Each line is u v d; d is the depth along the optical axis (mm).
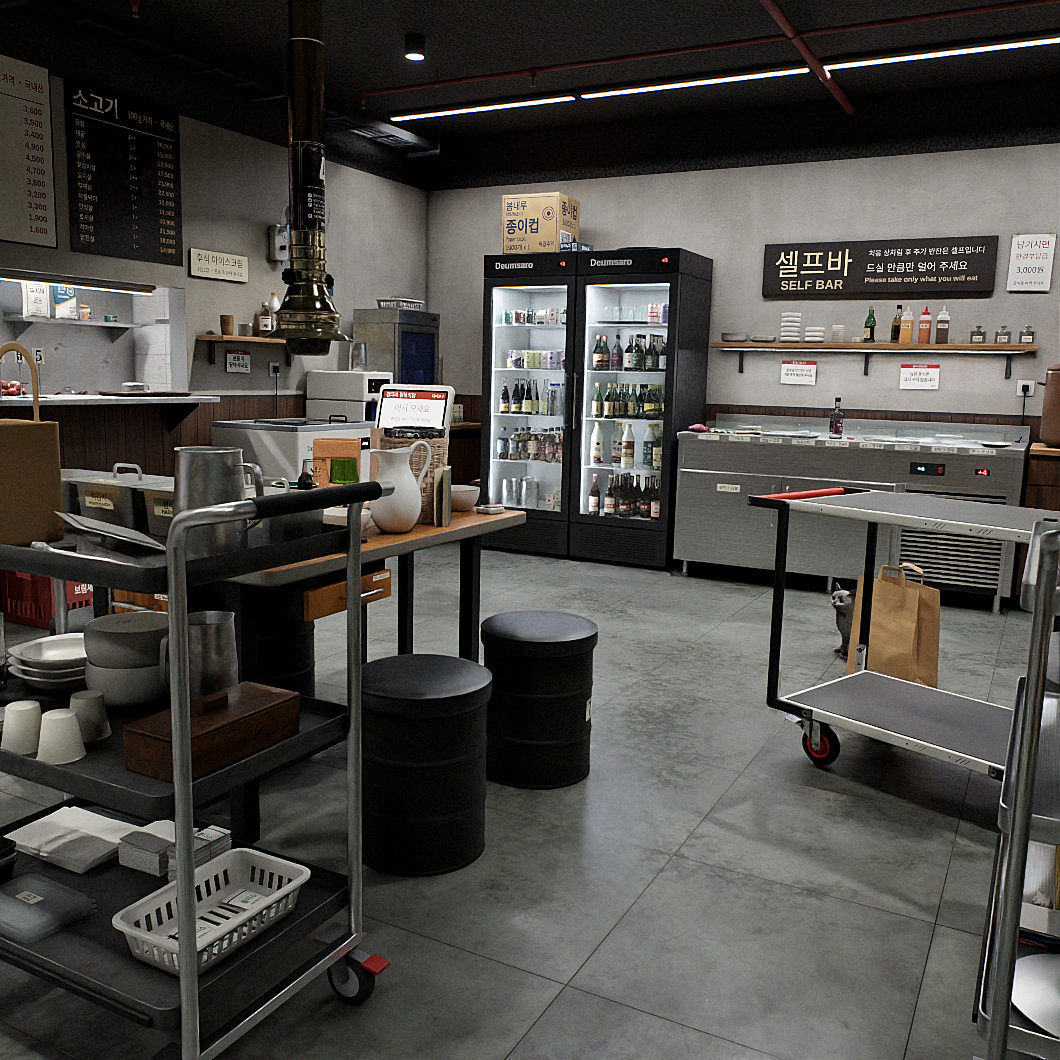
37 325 7923
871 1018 1820
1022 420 5509
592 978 1920
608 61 4939
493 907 2167
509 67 5343
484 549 6556
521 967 1950
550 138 6648
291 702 1702
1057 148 5283
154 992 1527
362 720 2295
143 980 1556
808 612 4998
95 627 1876
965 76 5304
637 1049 1721
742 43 4623
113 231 4844
